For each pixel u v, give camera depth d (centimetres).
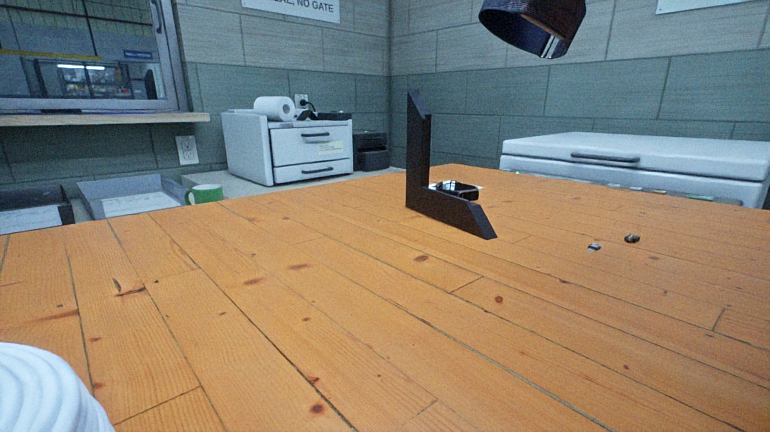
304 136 133.1
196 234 45.9
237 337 25.9
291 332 26.5
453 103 189.5
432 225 49.6
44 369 15.0
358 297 31.3
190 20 144.6
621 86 135.2
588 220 52.0
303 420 19.2
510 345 25.2
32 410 13.1
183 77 153.0
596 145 98.8
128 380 22.0
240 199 62.4
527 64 158.1
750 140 114.2
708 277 35.2
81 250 40.9
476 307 29.8
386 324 27.5
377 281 34.1
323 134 136.8
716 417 19.6
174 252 40.5
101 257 39.1
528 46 27.0
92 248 41.5
